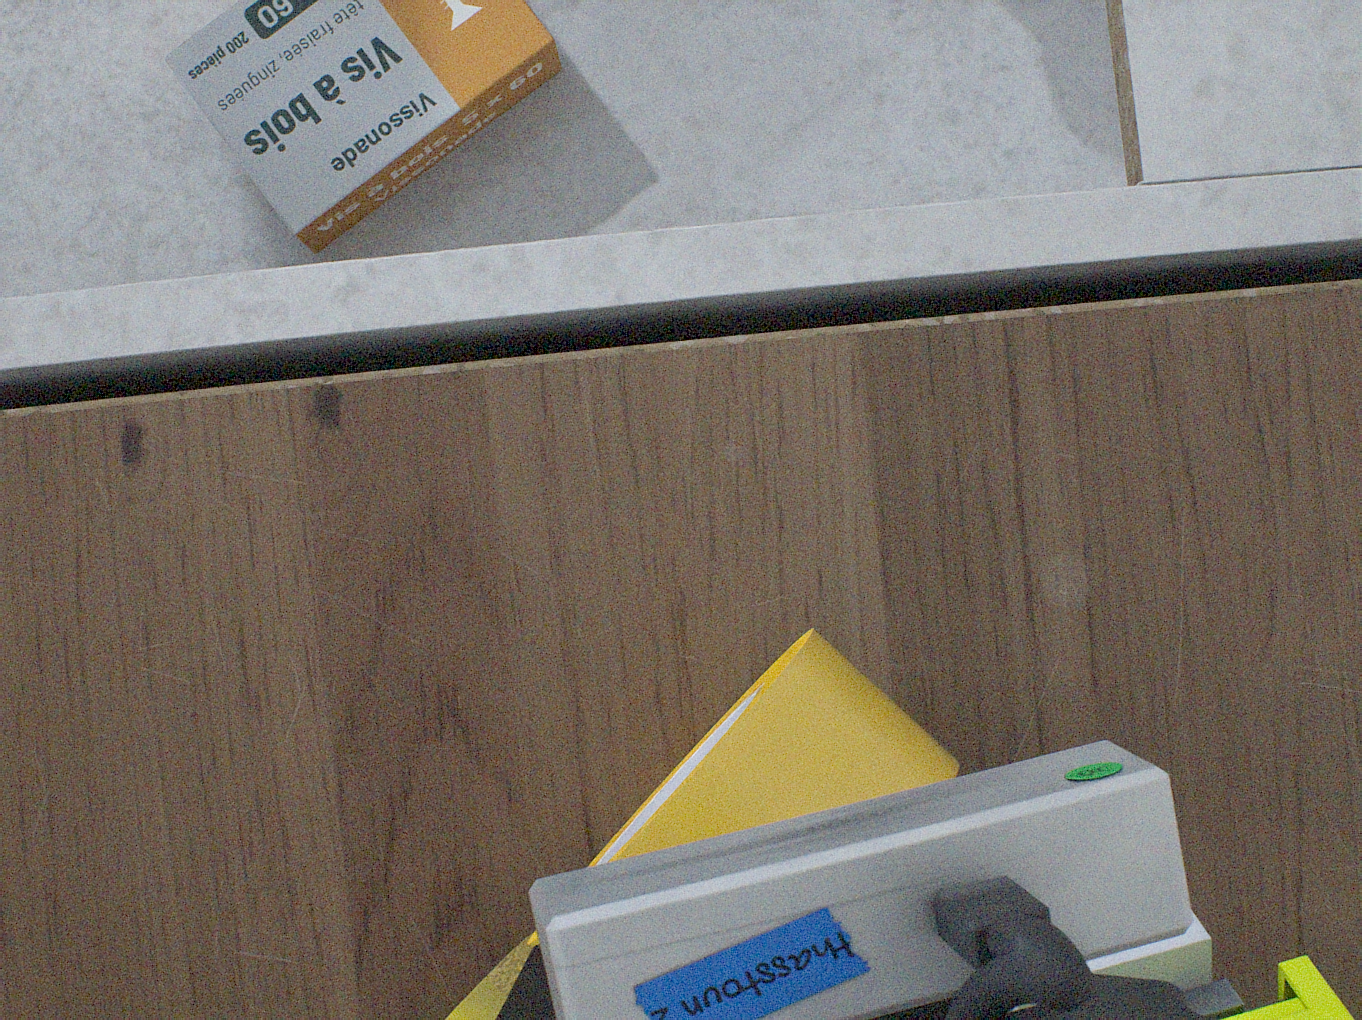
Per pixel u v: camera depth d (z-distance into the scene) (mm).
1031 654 558
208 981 556
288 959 556
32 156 961
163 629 558
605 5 963
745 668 558
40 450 560
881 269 597
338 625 558
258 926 556
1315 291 561
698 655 558
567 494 560
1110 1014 328
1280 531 559
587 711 558
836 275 597
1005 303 665
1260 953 556
